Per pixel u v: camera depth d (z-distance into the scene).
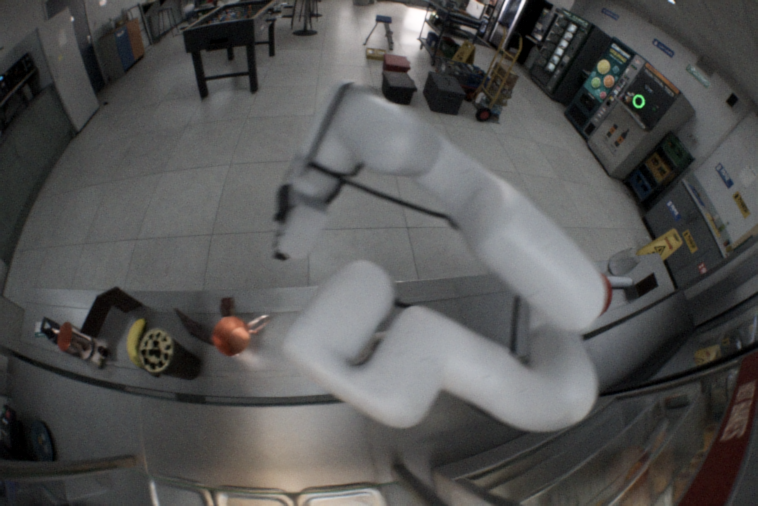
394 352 0.292
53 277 0.942
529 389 0.257
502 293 0.739
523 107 3.501
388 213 1.874
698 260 1.947
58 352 0.316
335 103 0.263
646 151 2.659
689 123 2.043
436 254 1.787
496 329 0.679
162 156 1.722
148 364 0.327
